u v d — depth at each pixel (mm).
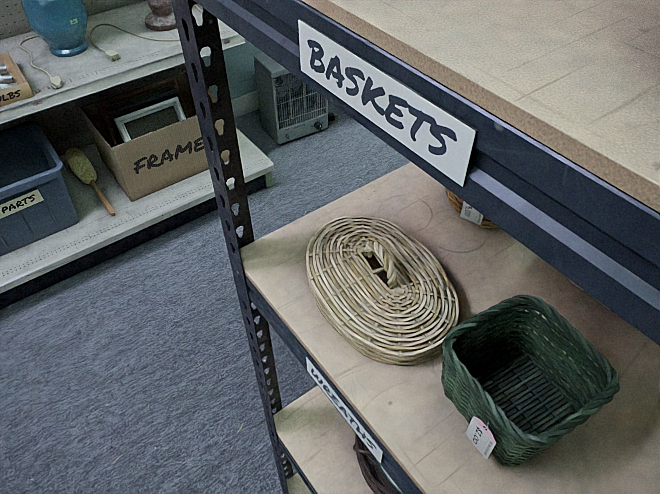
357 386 532
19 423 1502
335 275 591
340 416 1014
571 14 244
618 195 176
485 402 438
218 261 1909
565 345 498
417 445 491
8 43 1688
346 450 969
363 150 2345
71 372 1610
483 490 463
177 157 1886
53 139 2018
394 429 502
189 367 1618
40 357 1647
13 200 1604
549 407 509
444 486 466
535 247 218
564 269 210
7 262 1697
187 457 1431
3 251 1705
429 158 246
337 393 547
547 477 470
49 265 1695
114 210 1837
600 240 194
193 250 1947
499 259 645
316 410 1022
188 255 1930
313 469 947
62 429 1488
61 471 1410
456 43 226
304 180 2210
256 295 643
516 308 520
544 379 531
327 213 704
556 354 513
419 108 236
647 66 211
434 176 252
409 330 541
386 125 262
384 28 236
